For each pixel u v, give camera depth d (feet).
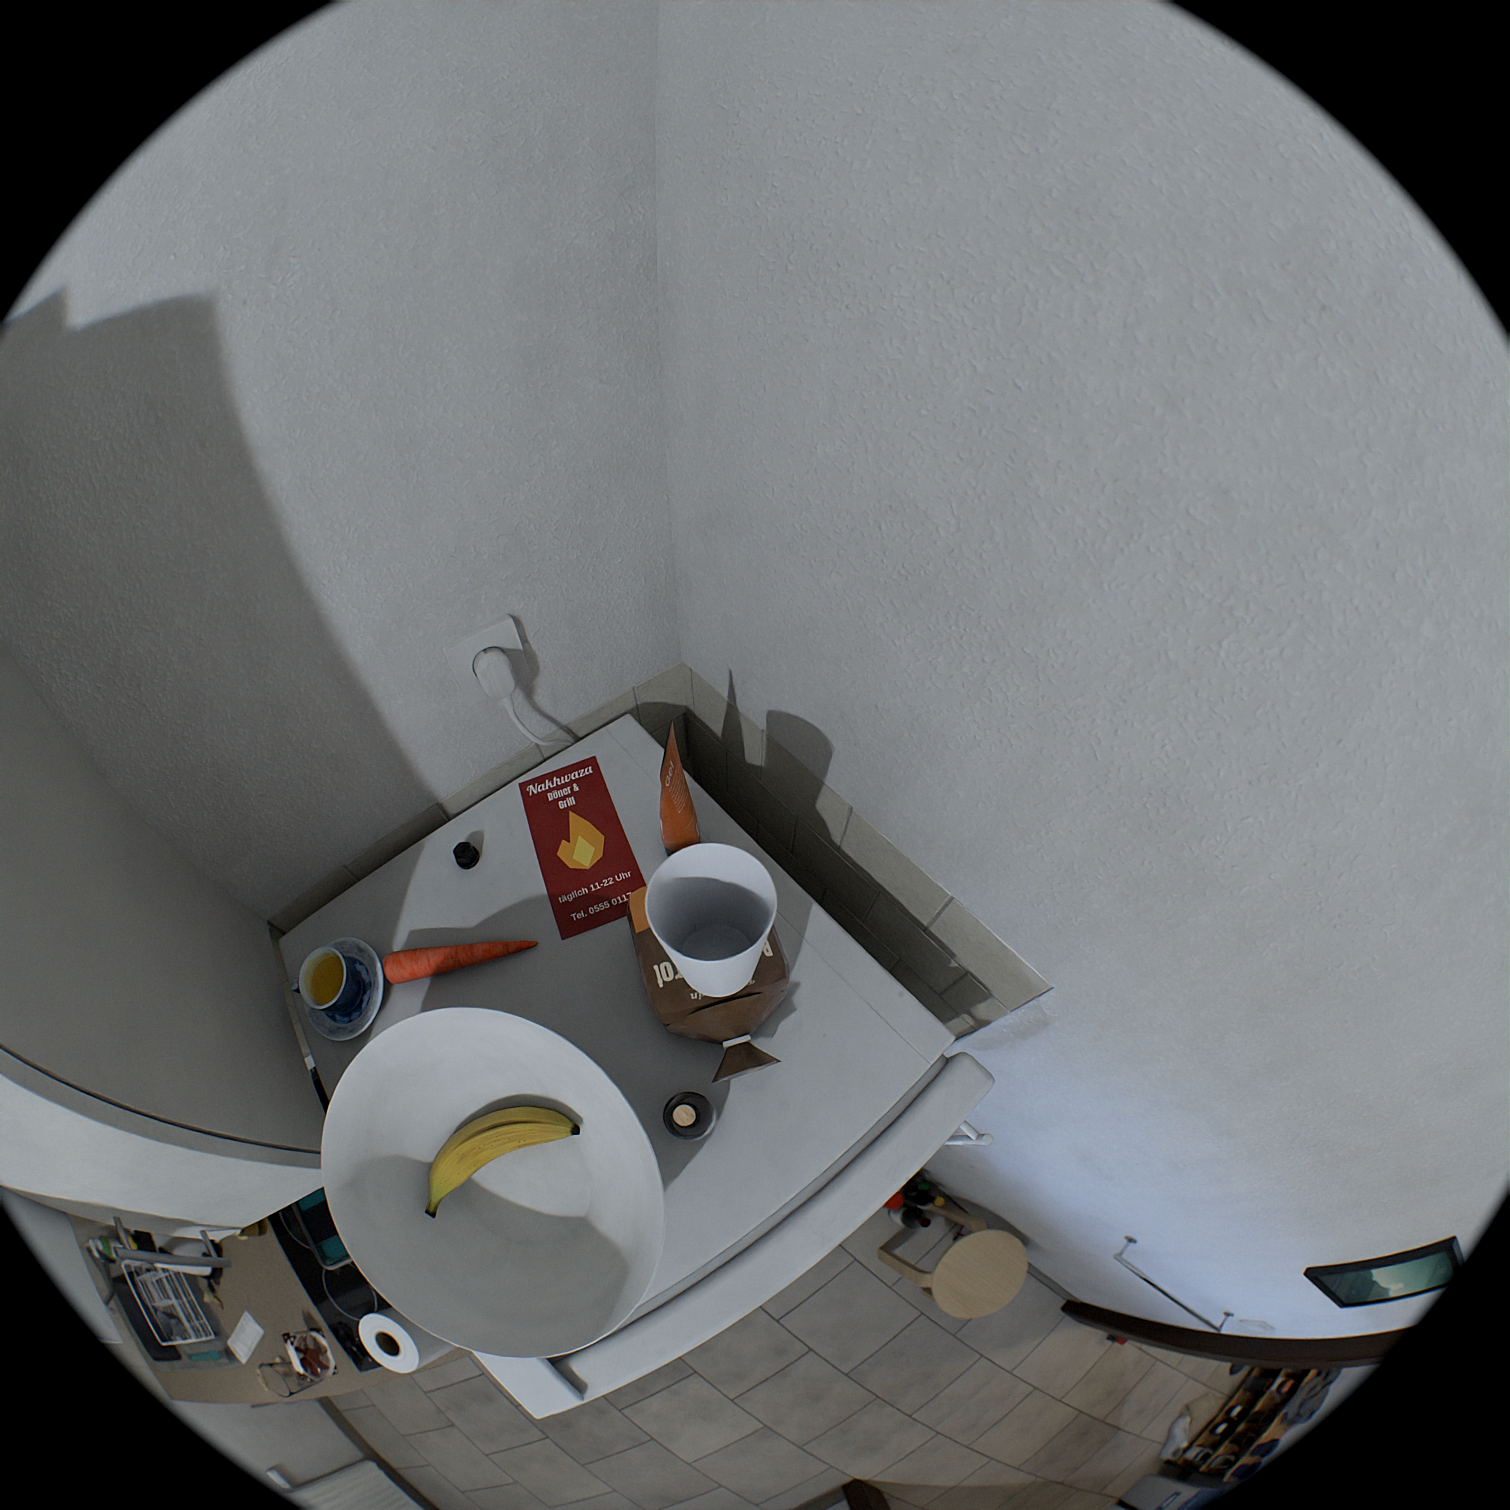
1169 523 0.665
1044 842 1.287
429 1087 1.155
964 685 1.256
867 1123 1.284
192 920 1.010
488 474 1.302
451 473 1.220
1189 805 0.881
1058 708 1.064
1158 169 0.251
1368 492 0.327
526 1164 1.147
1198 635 0.720
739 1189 1.164
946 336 0.768
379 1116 1.018
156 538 0.656
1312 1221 0.639
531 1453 1.866
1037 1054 1.773
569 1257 0.956
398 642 1.426
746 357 1.158
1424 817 0.395
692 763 3.035
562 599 1.788
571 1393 0.669
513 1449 1.851
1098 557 0.814
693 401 1.408
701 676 2.368
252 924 1.390
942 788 1.517
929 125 0.433
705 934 1.318
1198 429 0.529
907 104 0.412
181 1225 0.475
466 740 1.857
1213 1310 1.229
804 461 1.246
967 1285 2.817
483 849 1.802
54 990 0.305
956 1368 2.920
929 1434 2.263
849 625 1.470
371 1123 0.989
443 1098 1.170
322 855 1.614
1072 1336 2.895
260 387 0.668
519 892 1.707
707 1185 1.169
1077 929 1.321
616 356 1.295
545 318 1.072
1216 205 0.231
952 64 0.281
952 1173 3.626
